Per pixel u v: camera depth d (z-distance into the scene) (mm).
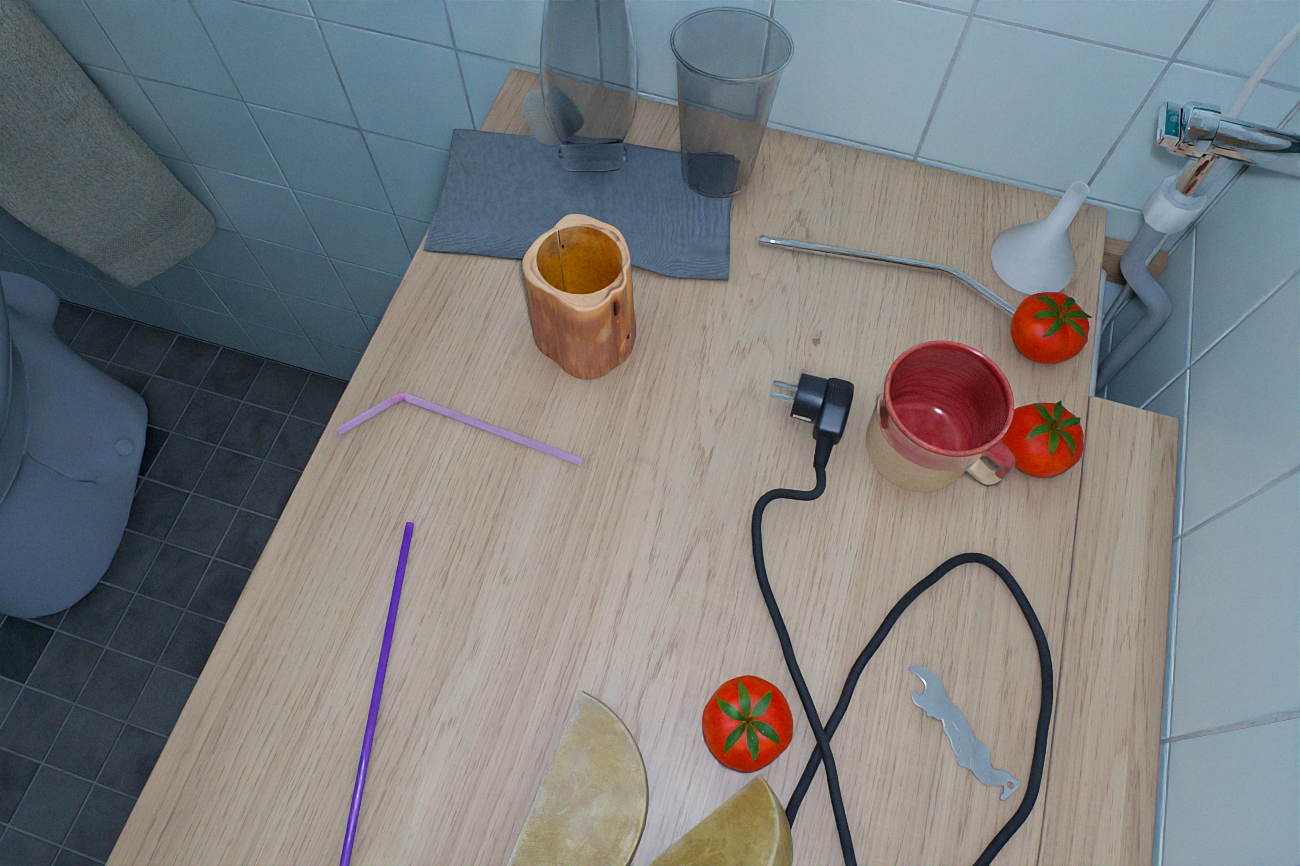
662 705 582
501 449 659
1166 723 582
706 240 739
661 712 580
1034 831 551
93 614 1505
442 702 581
